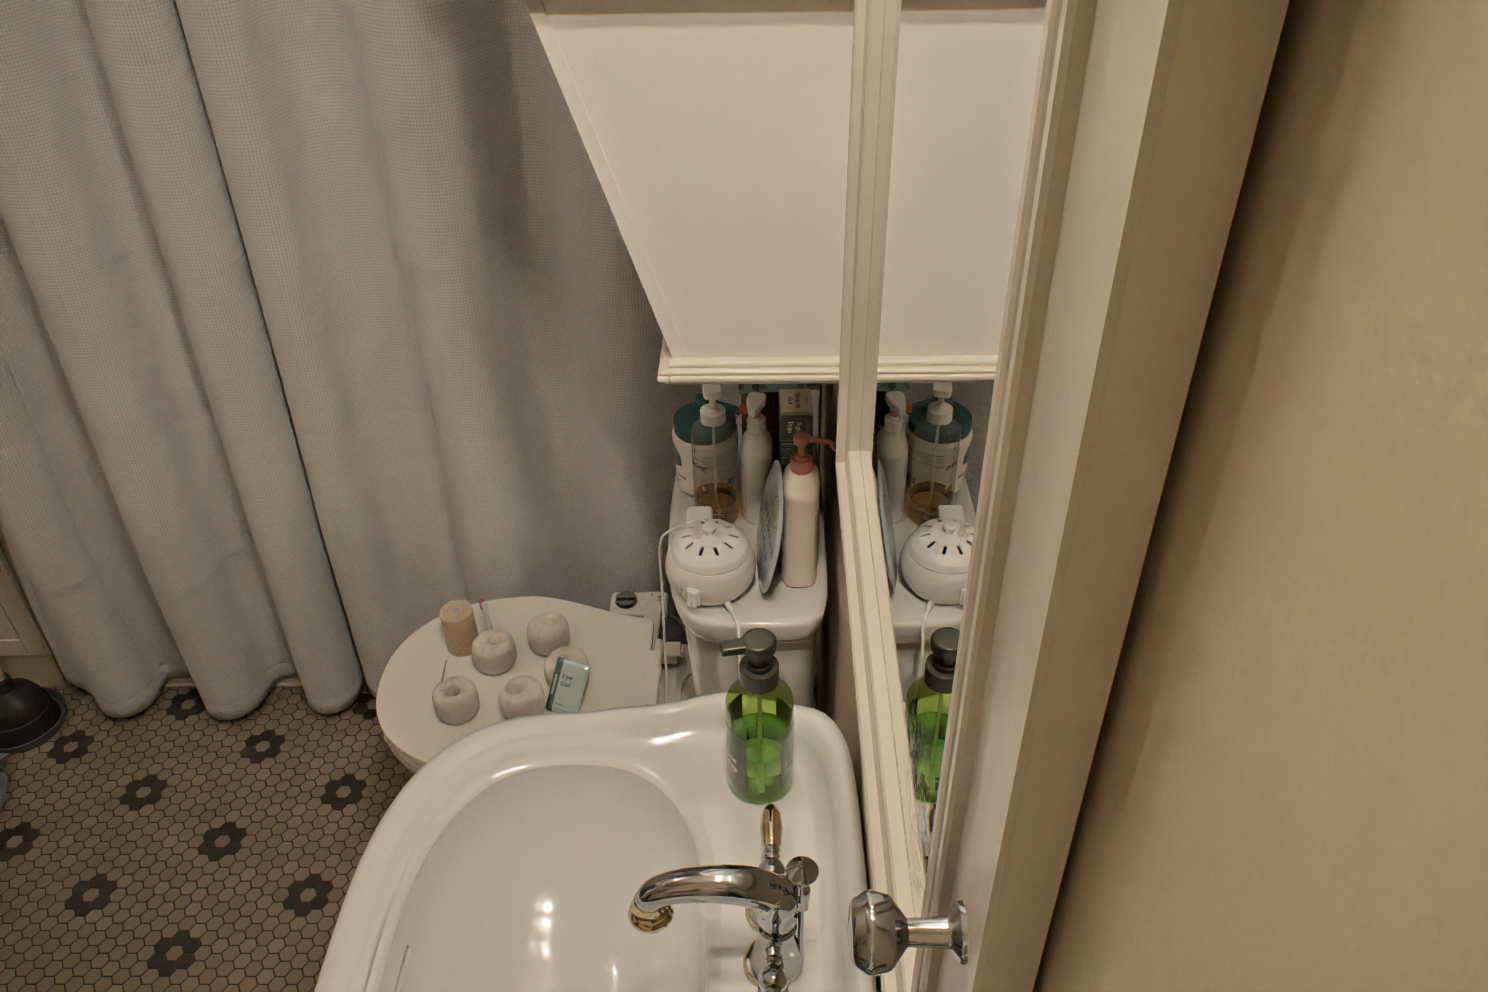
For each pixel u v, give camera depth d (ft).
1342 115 0.629
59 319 5.912
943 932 1.353
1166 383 0.809
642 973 3.814
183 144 5.453
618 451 6.419
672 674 6.152
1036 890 1.181
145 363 6.246
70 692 7.940
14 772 7.405
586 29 3.195
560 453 6.734
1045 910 1.203
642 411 6.267
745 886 3.086
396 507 6.950
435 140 5.397
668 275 3.650
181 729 7.665
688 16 3.171
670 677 6.135
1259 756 0.739
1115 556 0.907
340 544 6.838
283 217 5.678
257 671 7.623
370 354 6.369
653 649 6.299
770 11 3.161
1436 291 0.542
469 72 5.347
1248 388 0.753
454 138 5.427
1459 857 0.527
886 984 2.157
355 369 6.379
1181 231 0.740
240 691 7.522
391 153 5.485
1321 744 0.657
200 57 5.210
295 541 6.788
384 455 6.731
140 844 6.962
